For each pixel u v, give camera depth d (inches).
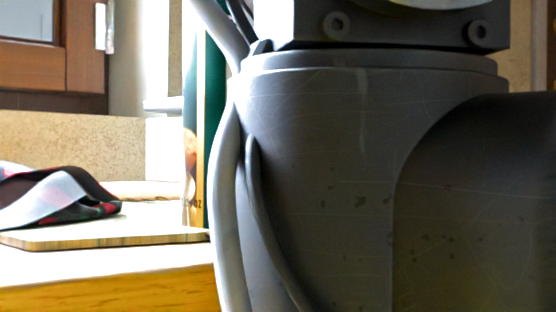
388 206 5.87
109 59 43.62
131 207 21.78
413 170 5.80
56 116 35.39
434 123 5.94
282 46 6.37
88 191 18.12
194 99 14.63
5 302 9.34
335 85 5.93
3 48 37.43
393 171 5.88
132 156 38.22
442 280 5.58
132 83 41.91
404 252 5.80
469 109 5.88
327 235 5.94
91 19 40.68
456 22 6.25
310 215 5.99
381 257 5.87
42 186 15.95
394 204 5.86
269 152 6.21
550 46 67.34
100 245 13.13
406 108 5.89
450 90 5.99
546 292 5.09
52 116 35.26
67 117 35.77
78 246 12.90
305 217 6.01
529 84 64.75
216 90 14.25
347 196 5.90
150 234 13.77
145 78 41.01
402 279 5.81
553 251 5.08
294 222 6.06
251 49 6.95
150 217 17.83
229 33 7.06
